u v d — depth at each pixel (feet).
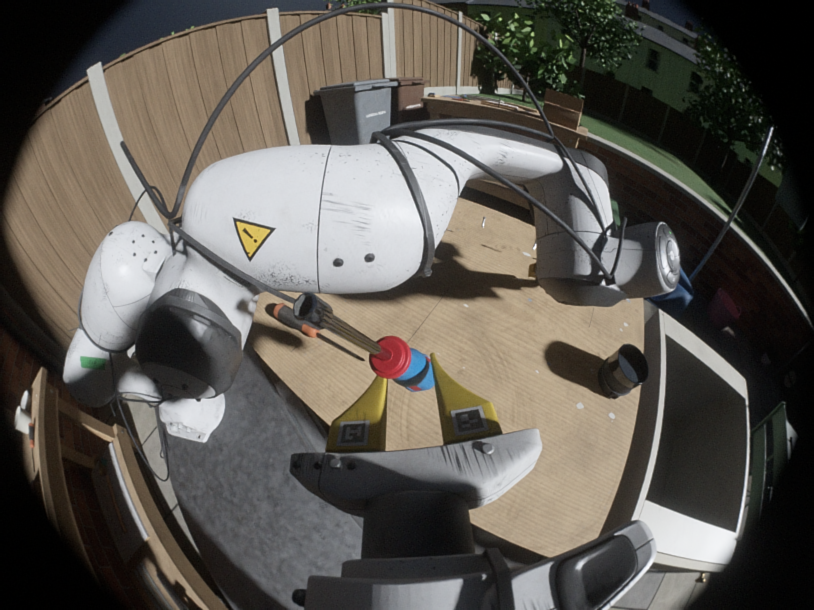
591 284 0.666
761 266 2.161
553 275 0.745
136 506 1.432
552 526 0.739
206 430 1.436
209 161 4.316
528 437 0.341
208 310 0.458
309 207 0.410
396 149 0.465
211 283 0.475
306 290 0.541
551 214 0.504
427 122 0.524
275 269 0.458
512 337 1.398
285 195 0.397
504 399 1.175
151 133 2.715
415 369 0.585
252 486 1.268
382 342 0.532
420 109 6.825
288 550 1.008
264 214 0.396
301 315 0.302
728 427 0.834
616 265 0.594
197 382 0.473
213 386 0.511
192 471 1.248
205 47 2.371
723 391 1.084
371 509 0.276
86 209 2.094
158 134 2.859
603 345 1.318
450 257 1.827
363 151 0.459
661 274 0.534
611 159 4.807
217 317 0.475
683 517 0.485
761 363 2.454
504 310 1.520
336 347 1.391
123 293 0.442
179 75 2.389
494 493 0.312
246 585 0.758
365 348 0.425
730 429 0.795
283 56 3.941
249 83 3.894
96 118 1.360
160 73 2.003
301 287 0.521
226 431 1.501
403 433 1.096
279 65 4.055
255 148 5.163
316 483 0.322
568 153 0.628
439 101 5.153
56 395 1.030
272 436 1.517
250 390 1.730
